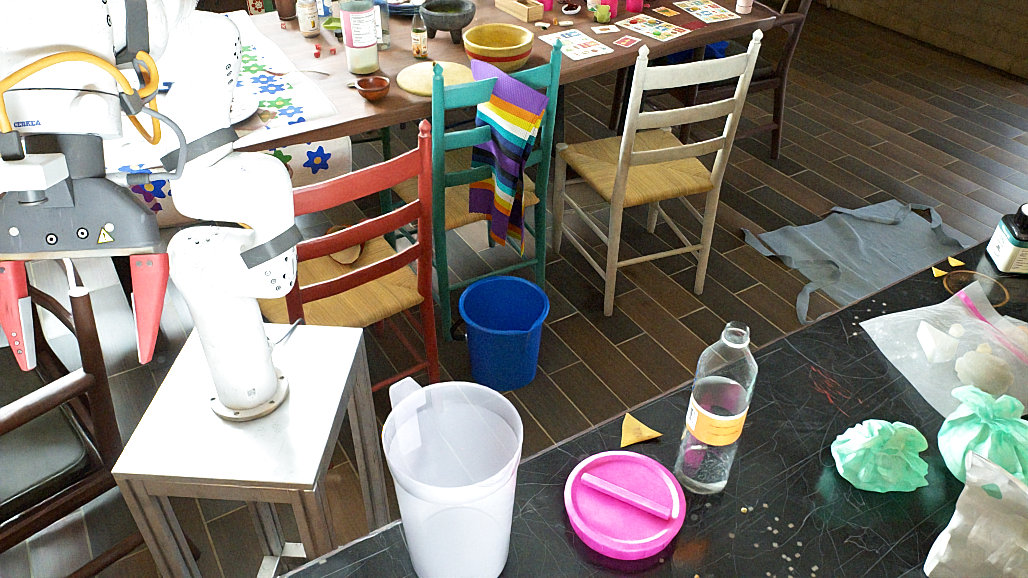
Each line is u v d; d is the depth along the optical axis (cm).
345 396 129.9
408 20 280.2
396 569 91.0
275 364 131.7
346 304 203.3
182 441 118.4
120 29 56.4
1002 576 84.6
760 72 326.9
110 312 269.3
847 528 95.8
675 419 109.6
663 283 284.2
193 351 134.1
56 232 53.6
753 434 107.6
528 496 99.2
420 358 232.2
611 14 282.4
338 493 210.7
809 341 122.7
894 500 99.1
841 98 409.6
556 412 234.2
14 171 47.4
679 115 225.6
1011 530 81.3
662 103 403.4
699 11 289.2
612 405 236.6
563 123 352.8
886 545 94.0
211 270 105.1
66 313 174.4
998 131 381.0
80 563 193.6
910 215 320.8
